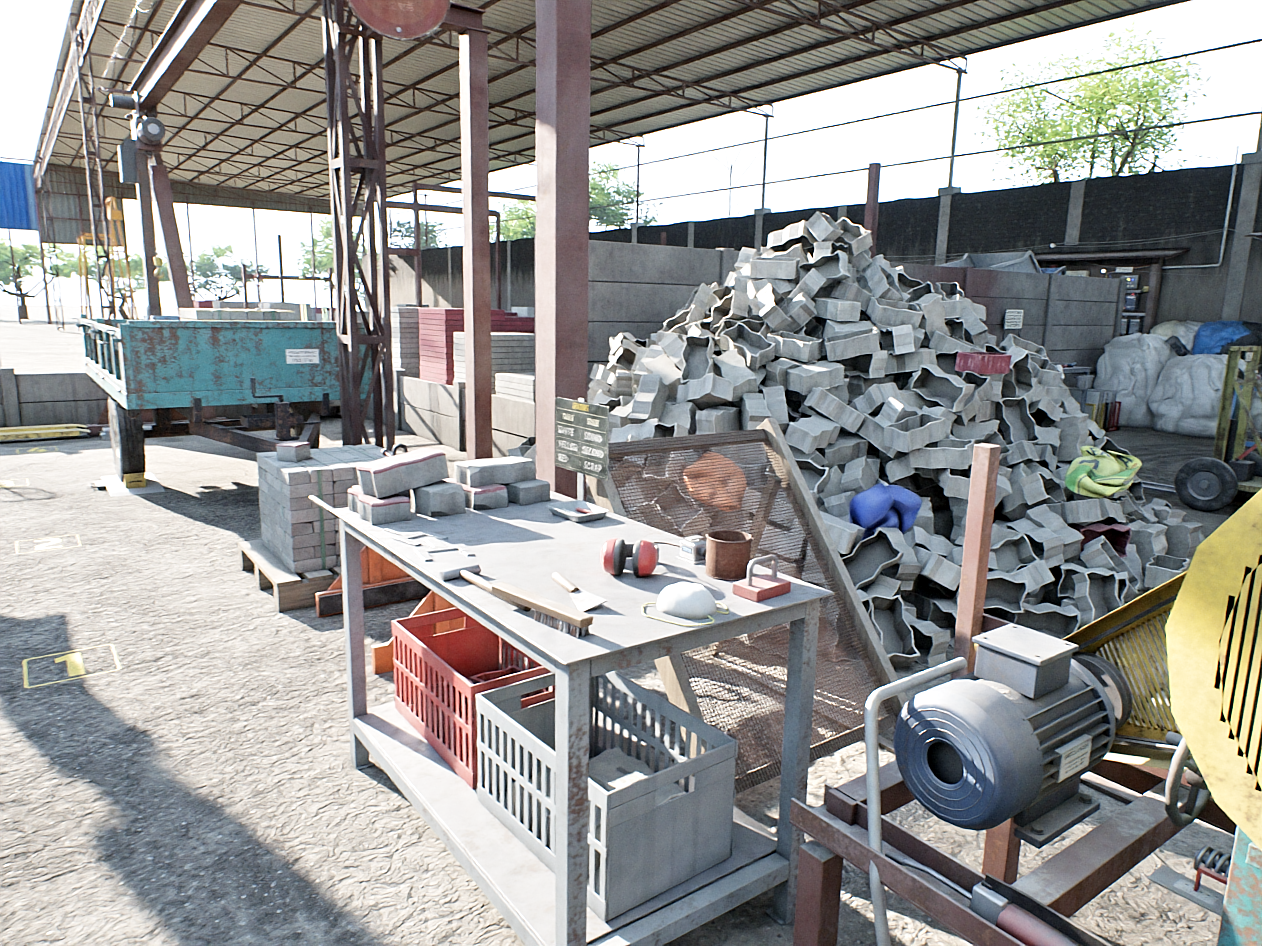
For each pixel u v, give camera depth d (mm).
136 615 3794
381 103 5062
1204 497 6250
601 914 1721
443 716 2371
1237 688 1049
